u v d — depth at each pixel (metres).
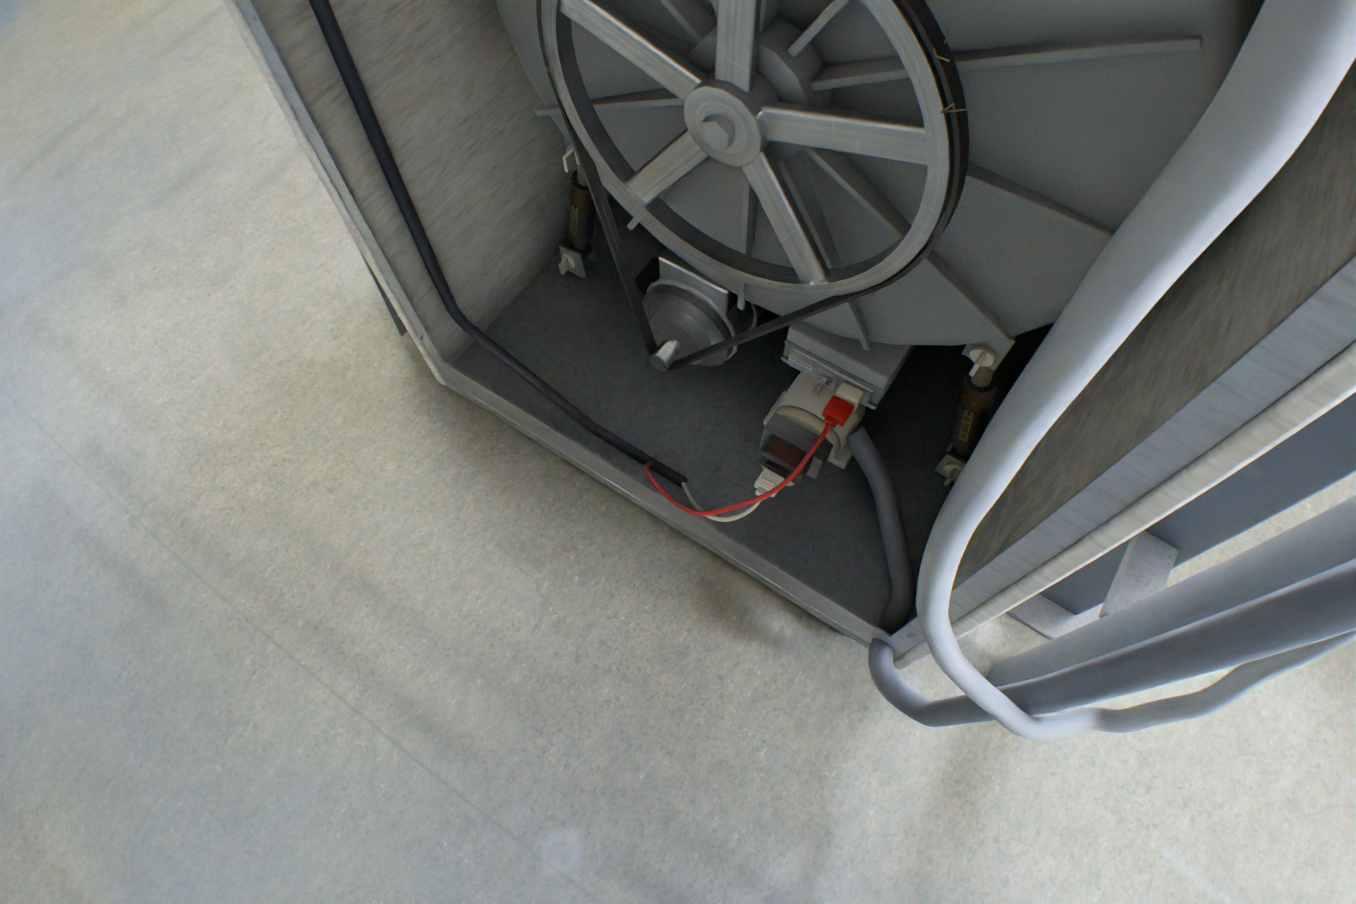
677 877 0.672
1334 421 0.389
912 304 0.563
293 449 0.862
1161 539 0.573
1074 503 0.349
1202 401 0.254
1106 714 0.455
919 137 0.376
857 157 0.481
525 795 0.704
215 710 0.740
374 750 0.723
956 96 0.347
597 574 0.793
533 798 0.703
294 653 0.764
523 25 0.558
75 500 0.842
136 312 0.954
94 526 0.827
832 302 0.527
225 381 0.904
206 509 0.833
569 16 0.446
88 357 0.927
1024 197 0.412
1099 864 0.662
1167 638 0.320
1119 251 0.137
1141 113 0.348
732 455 0.797
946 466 0.749
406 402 0.885
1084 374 0.172
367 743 0.726
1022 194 0.413
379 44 0.534
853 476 0.784
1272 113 0.096
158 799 0.703
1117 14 0.317
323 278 0.965
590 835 0.689
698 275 0.705
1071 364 0.169
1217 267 0.382
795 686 0.741
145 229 1.016
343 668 0.757
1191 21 0.299
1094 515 0.346
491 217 0.768
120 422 0.884
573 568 0.796
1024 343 0.847
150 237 1.009
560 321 0.873
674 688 0.743
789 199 0.474
